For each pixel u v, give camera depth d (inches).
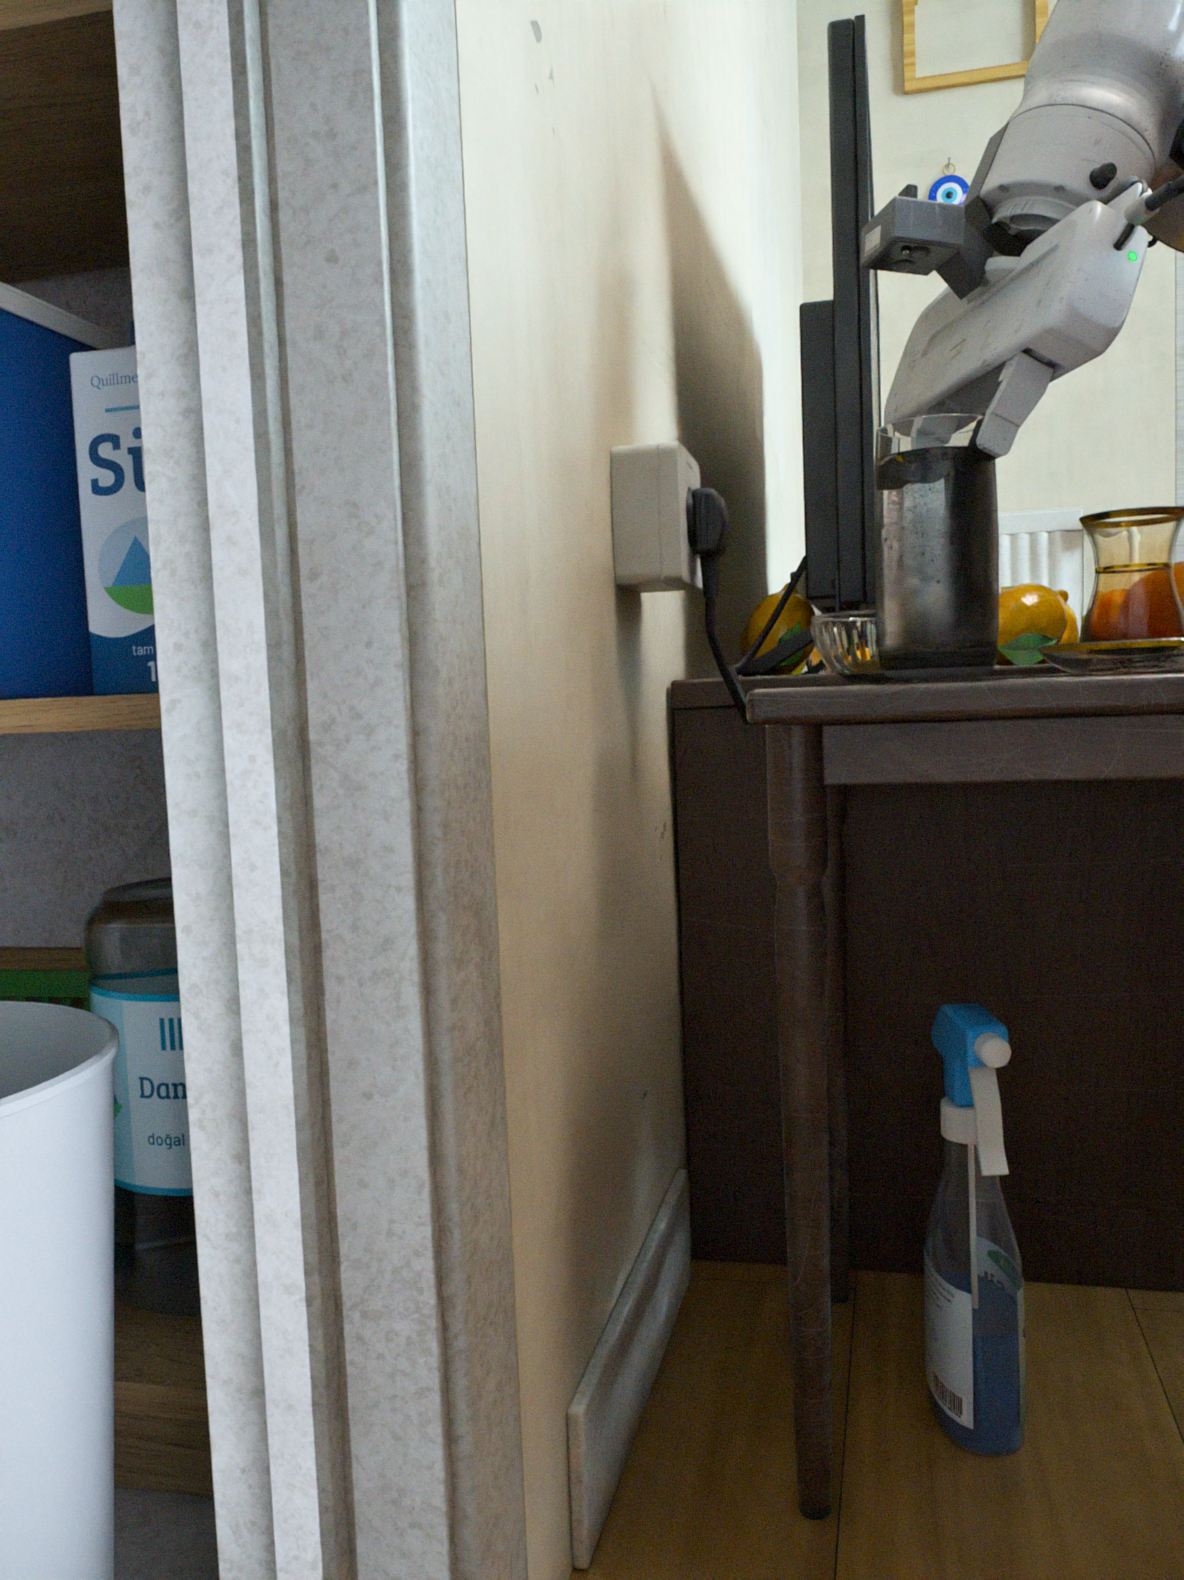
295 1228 19.78
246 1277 20.60
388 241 18.69
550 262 25.46
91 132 29.38
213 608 19.65
